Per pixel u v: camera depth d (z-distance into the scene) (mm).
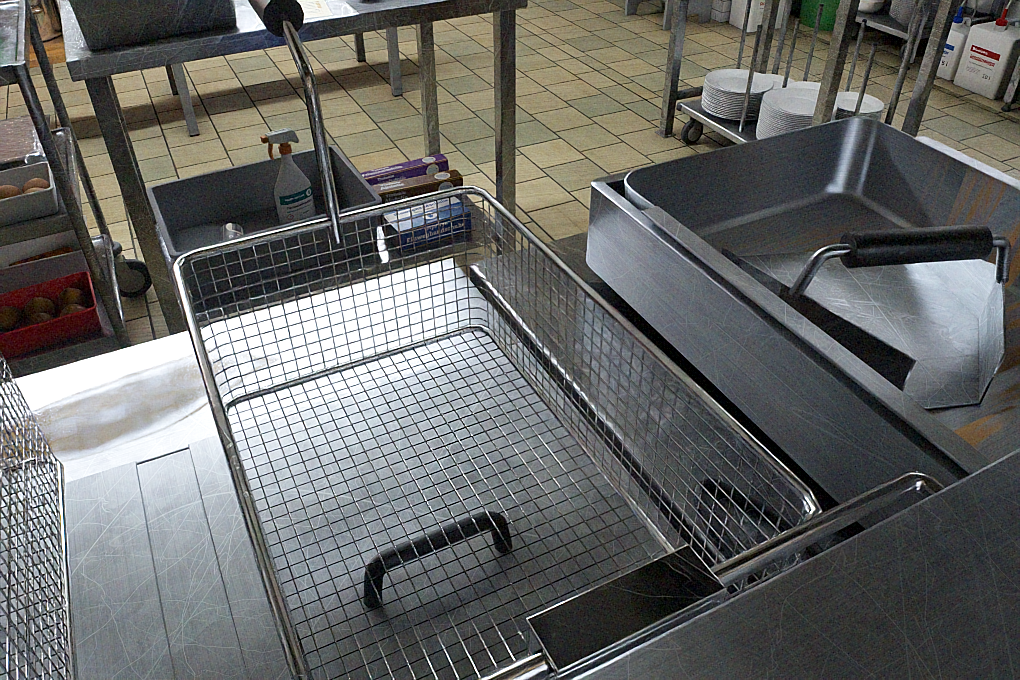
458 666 443
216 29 1513
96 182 2875
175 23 1468
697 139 3070
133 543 510
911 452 447
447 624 464
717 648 208
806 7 4242
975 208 706
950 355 612
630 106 3383
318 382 639
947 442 431
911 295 677
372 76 3694
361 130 3206
